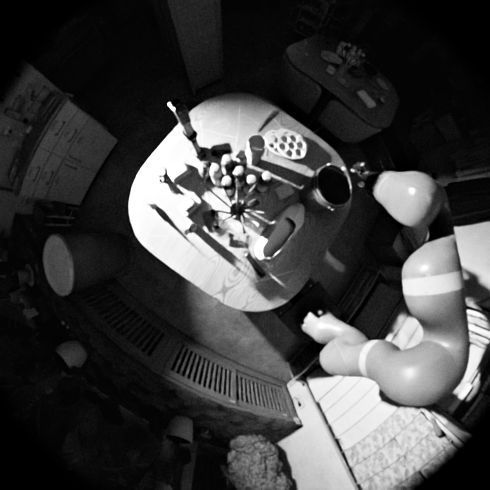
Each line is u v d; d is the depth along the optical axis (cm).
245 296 72.3
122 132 126.2
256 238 70.8
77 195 111.3
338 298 157.8
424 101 118.5
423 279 17.8
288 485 40.9
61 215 105.6
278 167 69.2
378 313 116.1
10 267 44.6
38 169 56.0
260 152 54.0
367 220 154.2
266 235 65.6
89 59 72.5
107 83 113.3
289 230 71.5
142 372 79.9
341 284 156.7
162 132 131.2
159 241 67.6
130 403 81.4
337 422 72.3
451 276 13.5
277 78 134.1
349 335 51.4
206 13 43.7
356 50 54.6
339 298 157.9
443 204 18.3
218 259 70.2
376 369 23.4
